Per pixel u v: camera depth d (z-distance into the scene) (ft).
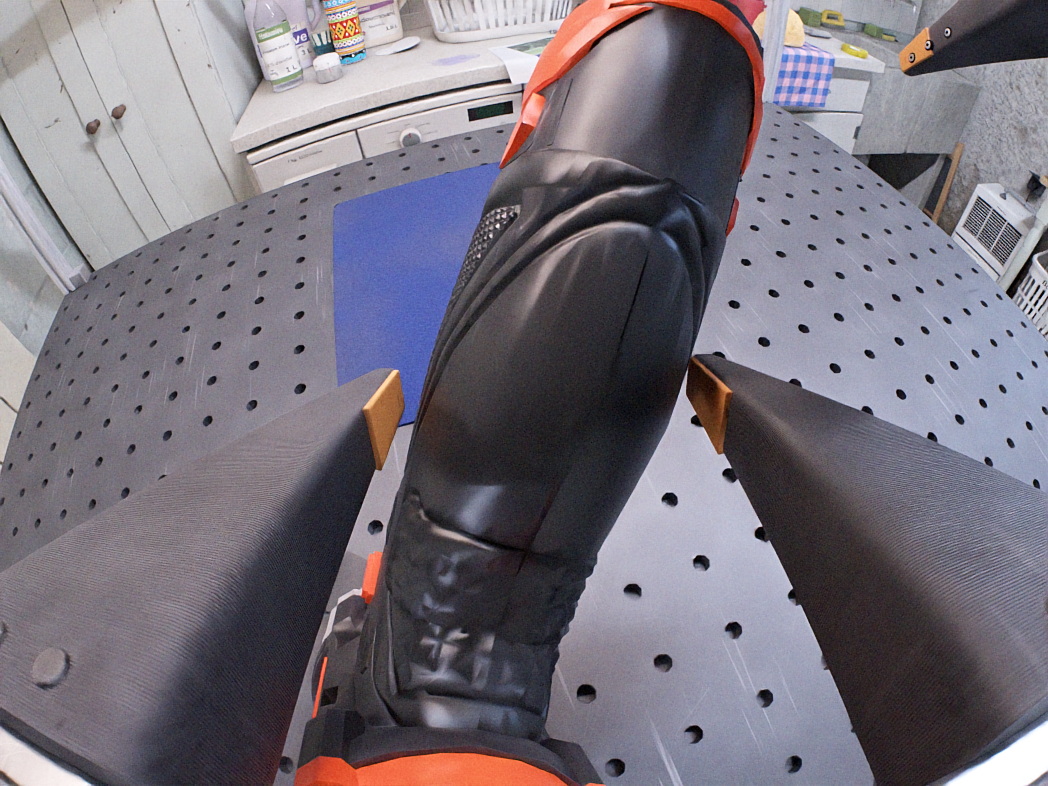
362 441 0.252
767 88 2.425
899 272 1.547
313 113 2.682
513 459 0.242
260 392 1.382
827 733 0.755
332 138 2.867
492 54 2.989
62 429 1.358
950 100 4.121
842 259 1.591
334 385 1.376
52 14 1.494
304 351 1.467
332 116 2.749
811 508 0.171
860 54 3.295
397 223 1.823
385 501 1.154
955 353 1.304
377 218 1.860
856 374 1.283
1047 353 1.283
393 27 3.472
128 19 1.883
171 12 2.000
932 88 3.943
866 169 2.030
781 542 0.195
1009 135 4.227
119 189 2.769
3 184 1.298
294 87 3.088
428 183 1.992
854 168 2.028
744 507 1.084
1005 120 4.174
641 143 0.228
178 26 2.102
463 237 1.729
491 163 2.057
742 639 0.907
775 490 0.203
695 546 1.041
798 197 1.841
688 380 0.322
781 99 3.540
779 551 0.197
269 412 1.335
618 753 0.796
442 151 2.192
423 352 1.413
